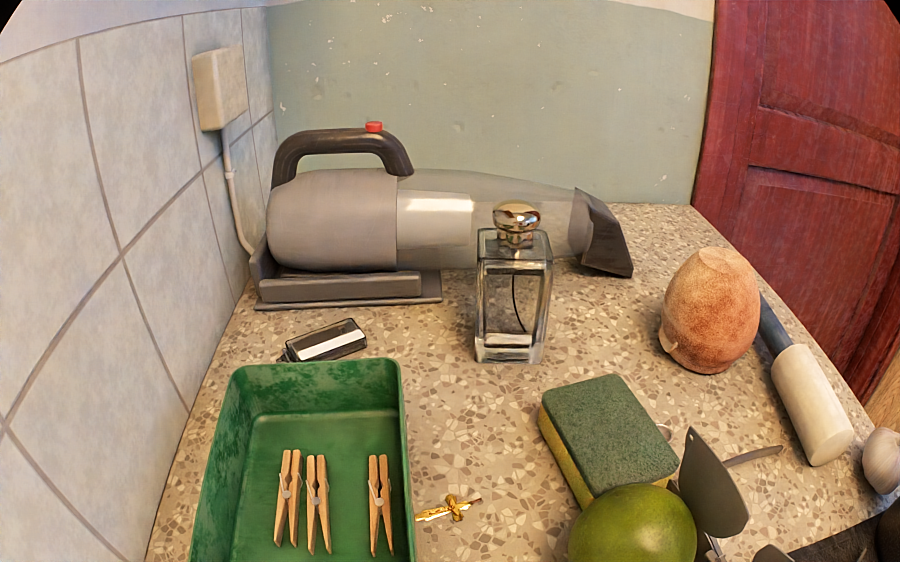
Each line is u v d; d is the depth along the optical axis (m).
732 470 0.289
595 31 0.541
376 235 0.425
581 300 0.466
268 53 0.527
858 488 0.246
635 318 0.442
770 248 0.895
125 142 0.244
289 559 0.244
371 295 0.455
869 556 0.190
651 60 0.564
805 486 0.263
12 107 0.127
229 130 0.430
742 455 0.266
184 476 0.289
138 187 0.268
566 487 0.293
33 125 0.147
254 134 0.507
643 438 0.285
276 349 0.408
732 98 0.579
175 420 0.311
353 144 0.412
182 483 0.284
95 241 0.220
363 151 0.421
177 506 0.267
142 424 0.263
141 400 0.266
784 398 0.320
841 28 0.578
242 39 0.432
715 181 0.662
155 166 0.290
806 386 0.297
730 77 0.559
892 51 0.577
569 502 0.284
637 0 0.511
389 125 0.609
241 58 0.385
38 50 0.134
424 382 0.377
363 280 0.445
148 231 0.286
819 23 0.582
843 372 1.203
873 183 0.790
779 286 0.961
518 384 0.374
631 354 0.400
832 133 0.722
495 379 0.379
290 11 0.501
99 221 0.223
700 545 0.214
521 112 0.609
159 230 0.302
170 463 0.292
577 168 0.660
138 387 0.264
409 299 0.459
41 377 0.164
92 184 0.212
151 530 0.244
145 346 0.279
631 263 0.486
